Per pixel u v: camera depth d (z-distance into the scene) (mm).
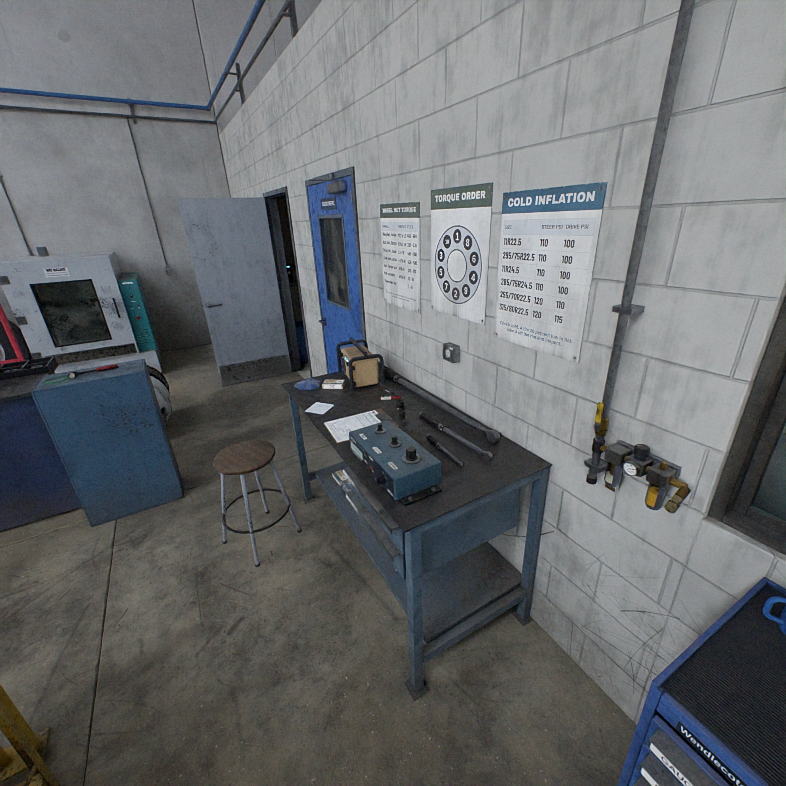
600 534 1472
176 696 1698
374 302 2652
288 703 1653
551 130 1272
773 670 783
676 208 1024
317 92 2668
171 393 4752
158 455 2730
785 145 834
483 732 1535
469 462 1622
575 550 1598
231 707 1650
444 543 1514
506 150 1440
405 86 1854
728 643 832
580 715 1575
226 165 5819
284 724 1586
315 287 3632
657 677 770
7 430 2488
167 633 1959
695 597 1218
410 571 1393
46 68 4759
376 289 2583
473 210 1648
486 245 1629
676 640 1308
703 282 1010
